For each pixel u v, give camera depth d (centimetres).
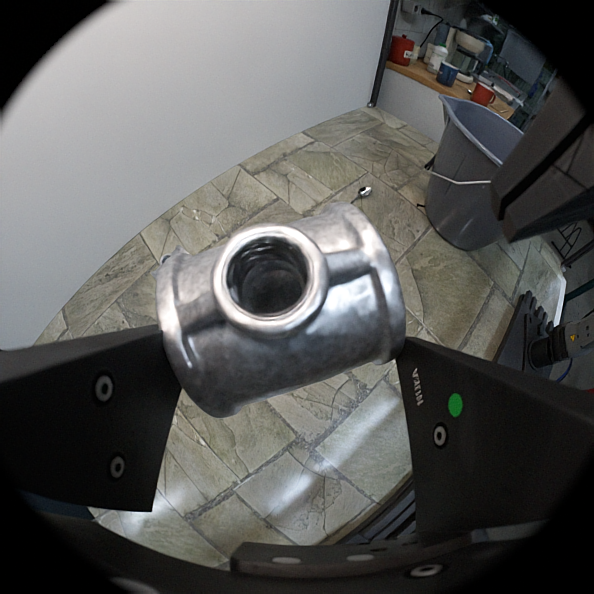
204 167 53.6
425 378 6.9
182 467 34.4
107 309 45.2
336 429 37.9
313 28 36.6
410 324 44.9
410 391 7.8
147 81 27.5
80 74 17.4
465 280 48.6
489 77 94.9
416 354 7.8
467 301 46.7
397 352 8.5
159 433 6.2
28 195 23.7
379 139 66.7
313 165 60.4
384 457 35.7
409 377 8.1
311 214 54.0
